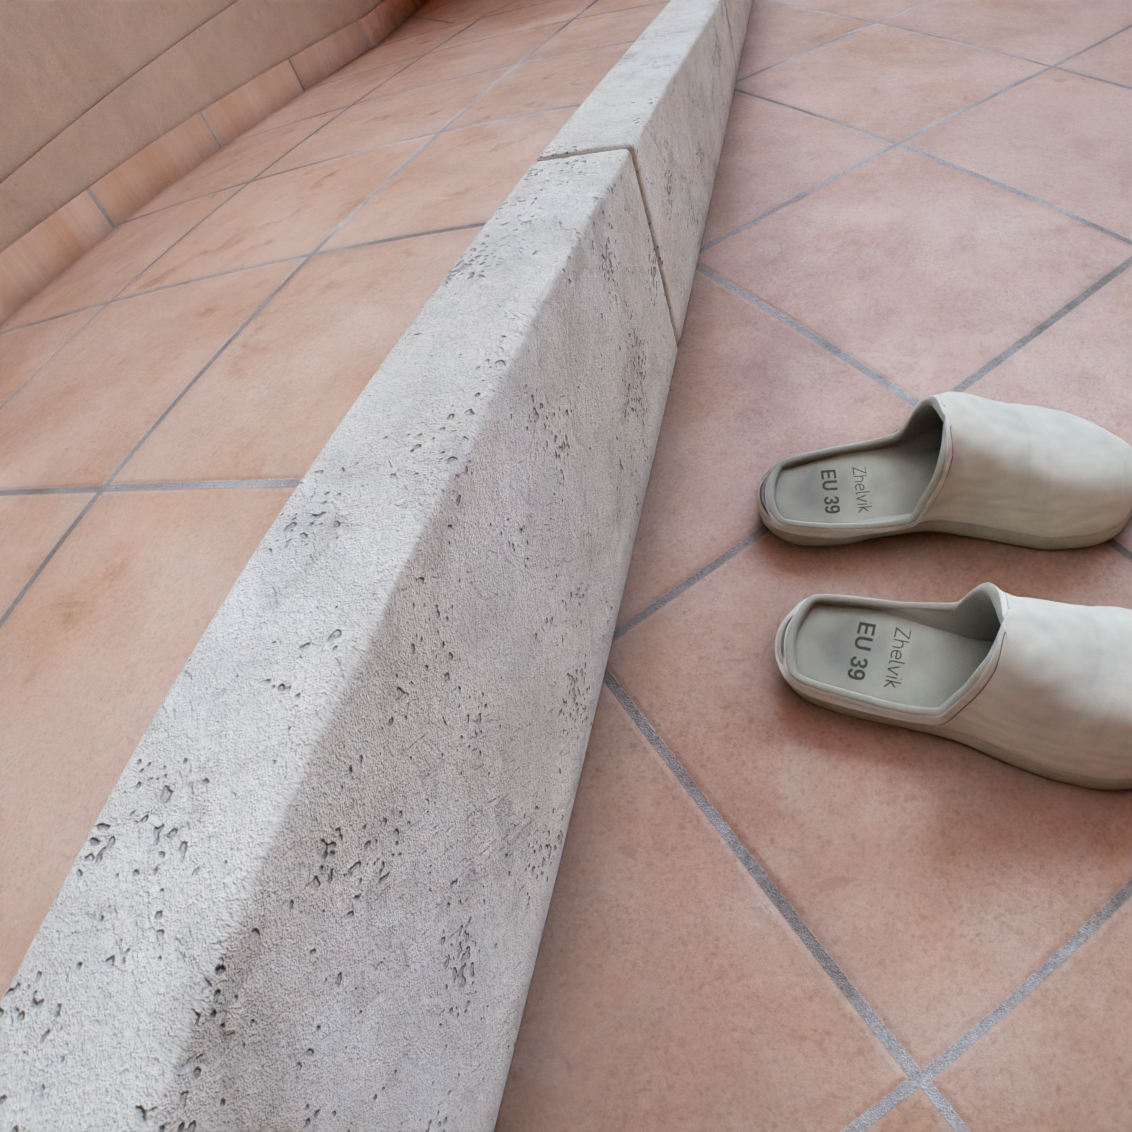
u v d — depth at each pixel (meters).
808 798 0.430
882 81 0.919
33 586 0.441
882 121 0.851
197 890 0.208
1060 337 0.577
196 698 0.261
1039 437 0.454
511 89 0.973
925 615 0.453
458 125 0.898
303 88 1.502
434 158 0.817
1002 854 0.379
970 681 0.380
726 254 0.756
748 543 0.544
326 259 0.676
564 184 0.505
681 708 0.485
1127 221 0.640
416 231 0.662
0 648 0.407
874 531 0.499
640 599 0.542
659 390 0.621
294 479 0.437
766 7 1.196
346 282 0.622
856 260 0.699
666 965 0.396
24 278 0.967
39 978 0.196
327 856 0.240
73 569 0.440
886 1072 0.334
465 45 1.360
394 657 0.277
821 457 0.547
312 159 0.987
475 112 0.926
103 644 0.382
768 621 0.504
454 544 0.317
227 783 0.232
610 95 0.644
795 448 0.583
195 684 0.266
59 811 0.310
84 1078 0.173
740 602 0.518
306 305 0.612
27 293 0.975
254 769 0.233
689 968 0.392
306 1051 0.225
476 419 0.335
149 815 0.230
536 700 0.403
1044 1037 0.321
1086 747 0.361
